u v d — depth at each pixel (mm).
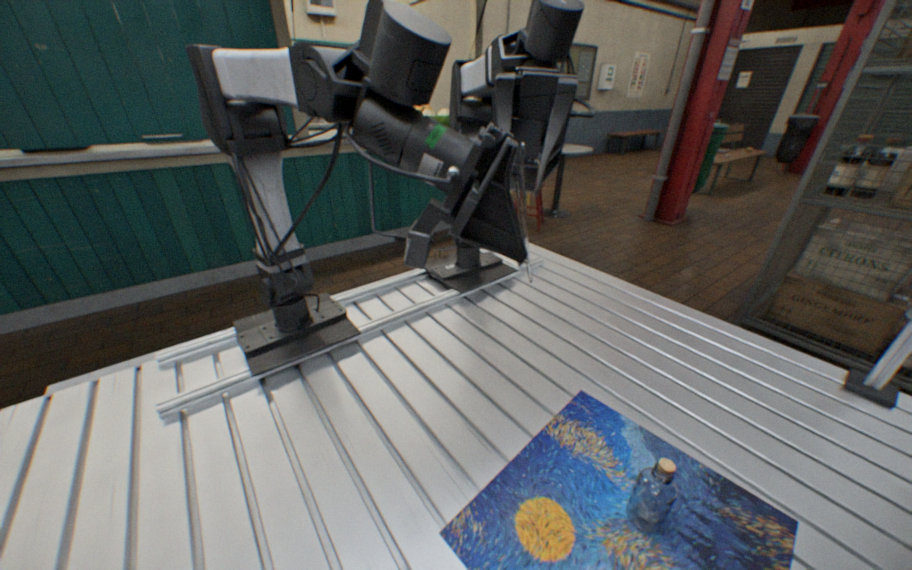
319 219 2739
